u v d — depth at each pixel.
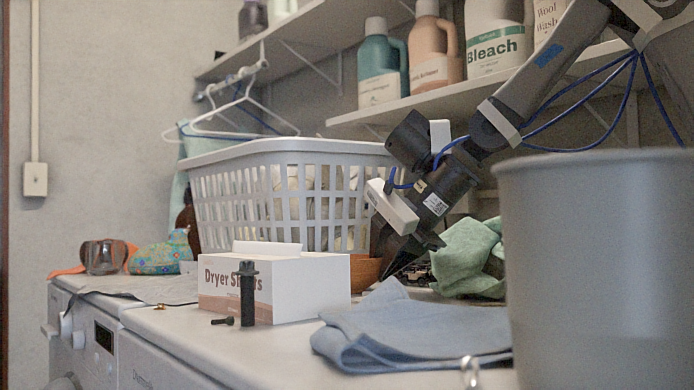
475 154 0.799
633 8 0.672
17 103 1.913
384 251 0.791
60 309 1.165
